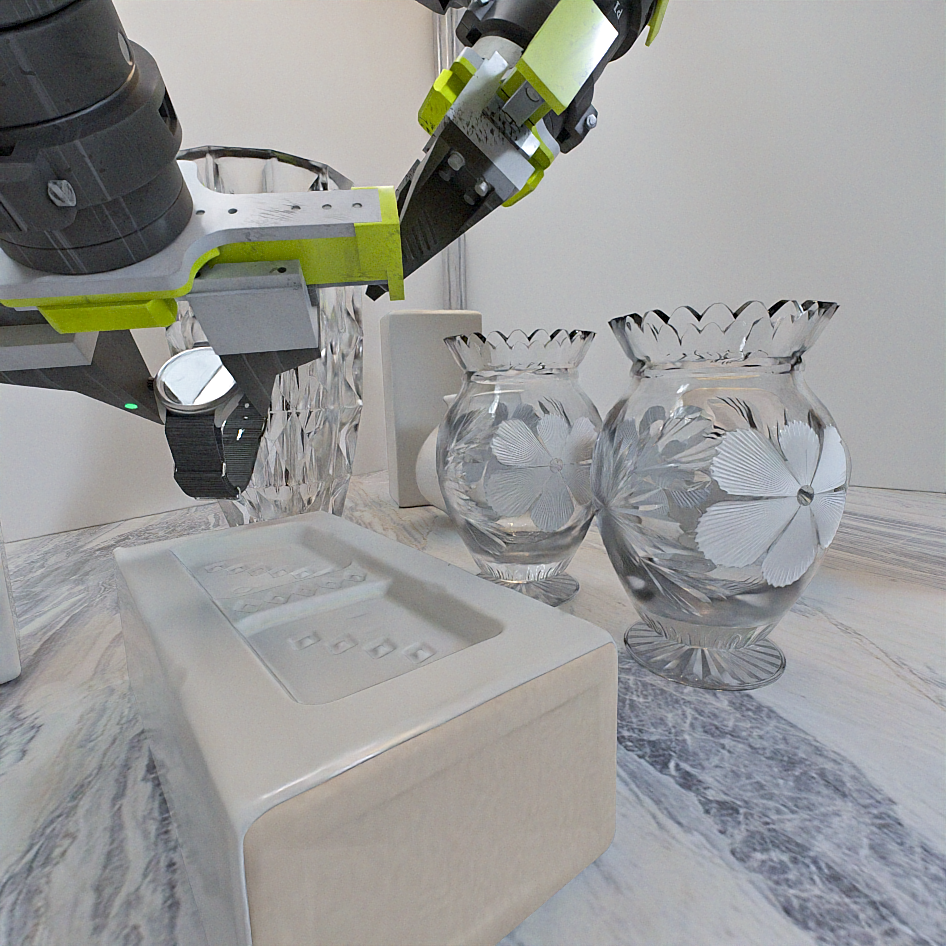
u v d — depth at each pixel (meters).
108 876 0.161
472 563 0.420
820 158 0.628
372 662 0.162
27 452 0.525
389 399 0.610
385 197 0.187
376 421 0.862
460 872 0.125
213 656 0.147
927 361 0.596
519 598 0.179
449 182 0.239
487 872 0.131
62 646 0.305
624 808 0.179
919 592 0.342
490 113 0.215
